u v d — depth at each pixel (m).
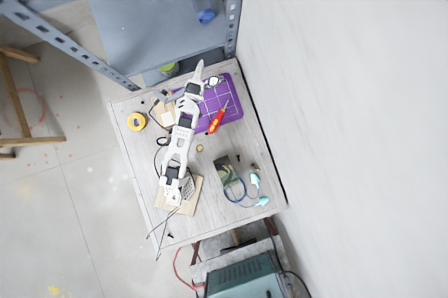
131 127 0.903
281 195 0.924
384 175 0.291
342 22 0.271
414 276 0.301
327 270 0.712
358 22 0.247
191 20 0.843
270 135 0.852
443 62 0.177
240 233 1.597
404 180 0.260
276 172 0.981
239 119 0.931
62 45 0.548
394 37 0.211
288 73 0.484
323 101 0.379
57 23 1.654
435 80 0.188
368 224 0.371
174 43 0.840
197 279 1.196
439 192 0.220
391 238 0.322
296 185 0.730
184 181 0.729
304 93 0.440
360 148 0.322
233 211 0.920
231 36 0.808
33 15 0.435
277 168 0.932
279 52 0.493
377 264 0.387
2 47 1.529
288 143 0.658
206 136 0.927
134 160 0.921
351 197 0.397
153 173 0.921
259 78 0.729
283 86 0.540
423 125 0.212
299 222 0.872
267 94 0.701
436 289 0.269
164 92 0.644
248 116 0.931
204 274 1.197
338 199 0.452
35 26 0.463
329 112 0.372
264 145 0.929
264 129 0.922
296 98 0.487
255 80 0.791
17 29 1.584
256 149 0.928
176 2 0.845
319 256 0.750
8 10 0.407
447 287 0.251
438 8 0.168
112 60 0.836
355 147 0.333
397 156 0.258
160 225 0.915
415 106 0.214
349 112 0.318
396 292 0.358
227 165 0.827
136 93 0.929
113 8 0.841
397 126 0.243
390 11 0.206
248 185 0.924
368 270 0.429
